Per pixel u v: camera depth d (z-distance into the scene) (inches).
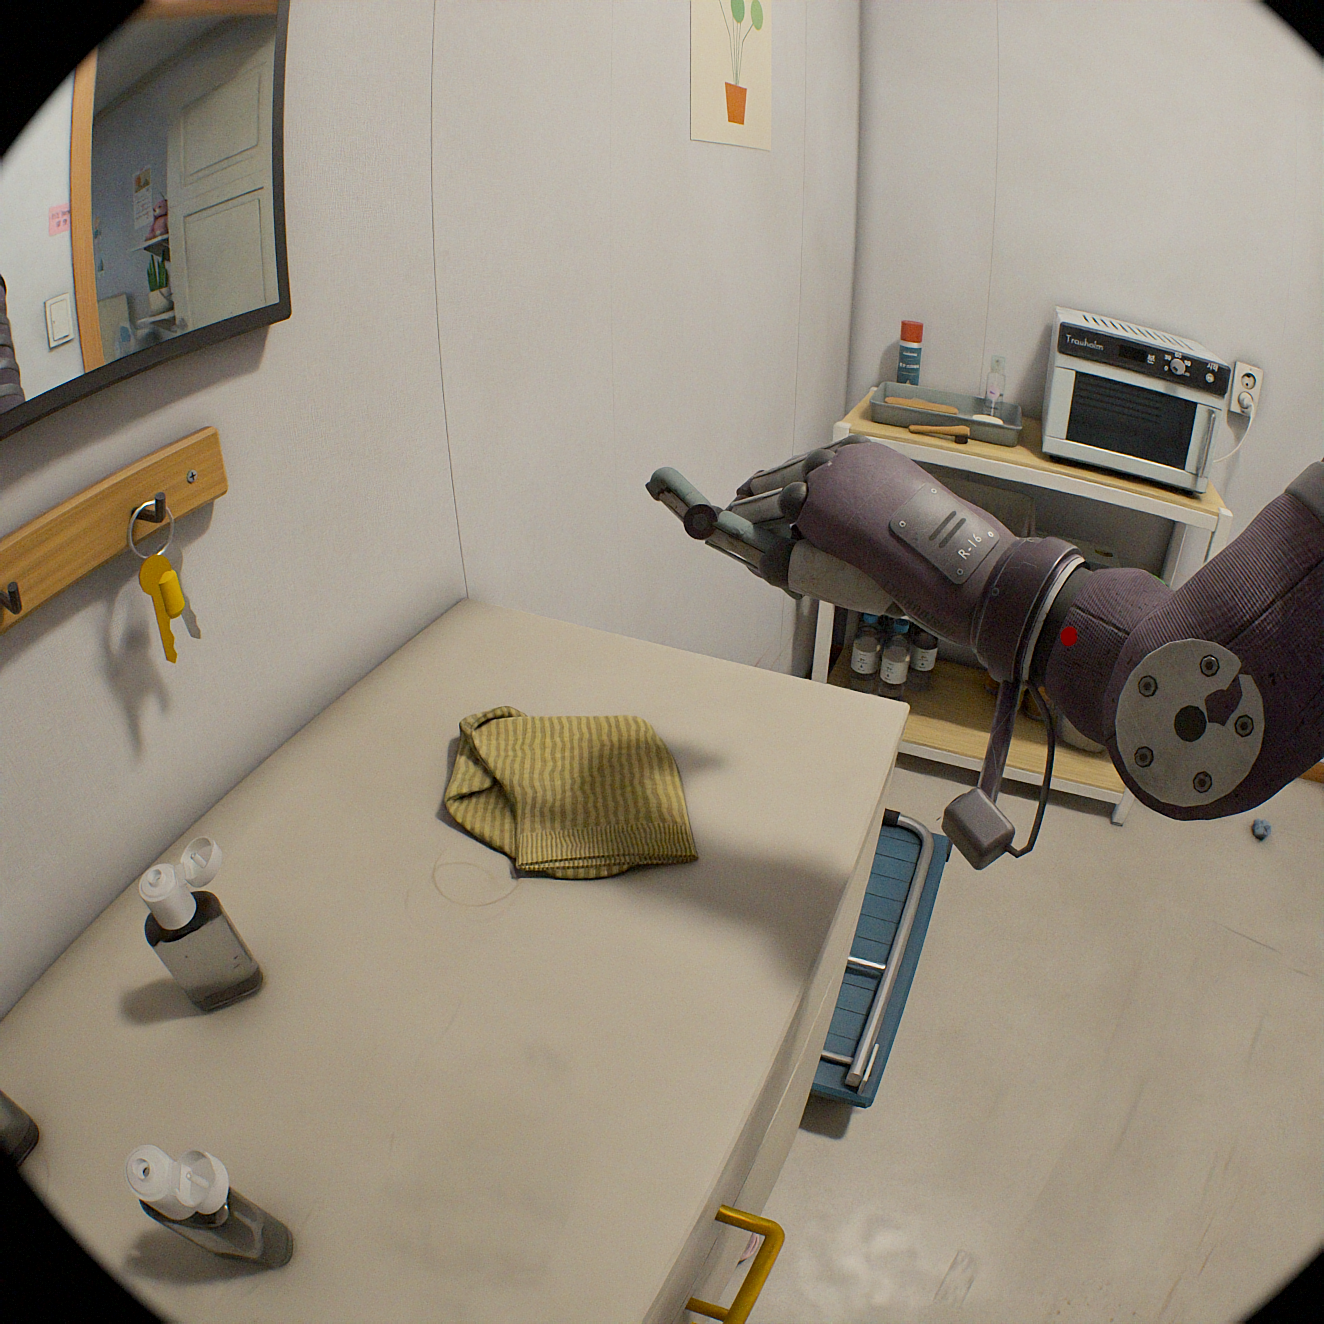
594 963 13.34
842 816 16.62
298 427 16.43
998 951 53.11
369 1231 8.38
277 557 16.88
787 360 50.75
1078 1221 33.58
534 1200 9.32
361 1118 10.14
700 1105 10.94
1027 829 63.90
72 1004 10.49
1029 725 69.99
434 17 14.69
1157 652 7.43
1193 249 49.05
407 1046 11.49
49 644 11.06
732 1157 10.68
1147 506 49.59
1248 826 61.81
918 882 51.28
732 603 51.18
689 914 14.37
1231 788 6.80
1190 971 49.02
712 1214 11.54
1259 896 54.28
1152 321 54.24
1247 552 7.10
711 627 48.34
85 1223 6.61
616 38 22.43
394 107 15.19
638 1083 11.27
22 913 10.54
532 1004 12.50
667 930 14.04
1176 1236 30.59
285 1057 10.86
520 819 15.89
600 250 26.57
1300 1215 28.20
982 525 12.43
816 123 45.27
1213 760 6.96
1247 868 57.30
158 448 12.74
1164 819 63.75
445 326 20.32
